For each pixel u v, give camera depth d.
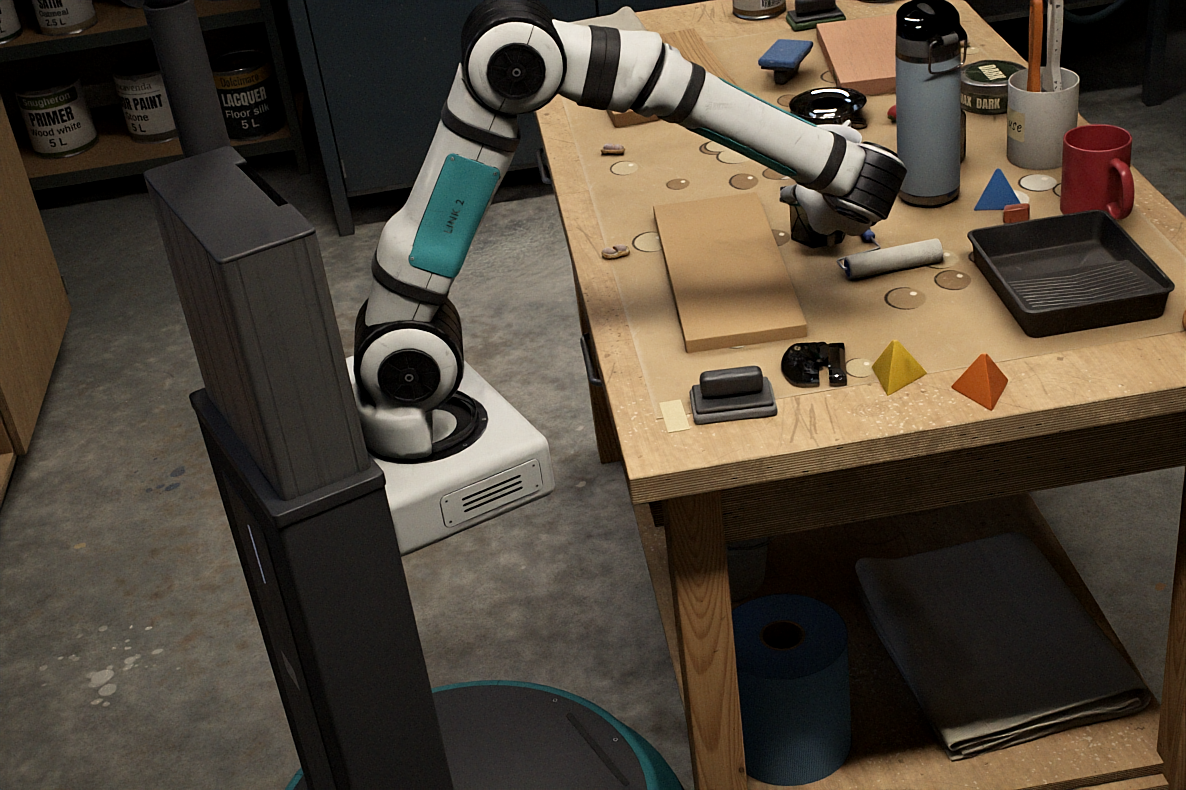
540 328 3.712
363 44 3.982
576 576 2.931
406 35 3.983
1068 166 1.976
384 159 4.148
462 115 1.599
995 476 1.778
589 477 3.188
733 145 1.650
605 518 3.068
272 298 1.513
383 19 3.955
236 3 4.409
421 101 4.078
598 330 1.913
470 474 1.745
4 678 2.878
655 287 1.984
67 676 2.862
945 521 2.558
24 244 3.561
